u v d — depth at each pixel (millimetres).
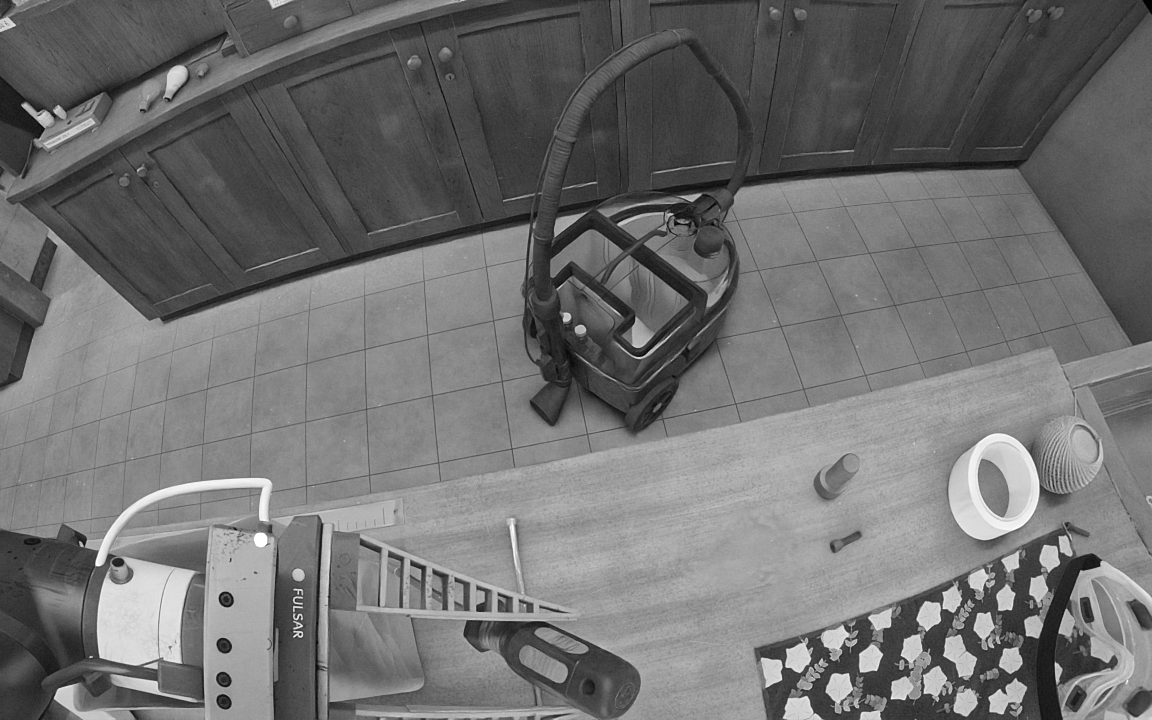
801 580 490
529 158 1580
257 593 176
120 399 1823
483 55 1242
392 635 459
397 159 1495
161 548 346
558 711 253
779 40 1255
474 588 261
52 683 138
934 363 1497
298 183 1479
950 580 461
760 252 1716
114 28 1106
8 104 1138
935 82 1367
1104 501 454
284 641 219
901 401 543
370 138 1408
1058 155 1532
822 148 1653
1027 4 1103
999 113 1472
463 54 1229
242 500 1595
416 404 1649
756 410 1518
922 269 1626
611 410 1570
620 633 494
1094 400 501
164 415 1760
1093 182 1423
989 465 499
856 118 1530
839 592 480
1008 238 1636
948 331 1530
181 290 1759
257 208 1532
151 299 1752
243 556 178
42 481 1735
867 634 457
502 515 552
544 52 1260
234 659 163
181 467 1668
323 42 1079
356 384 1701
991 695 403
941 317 1552
